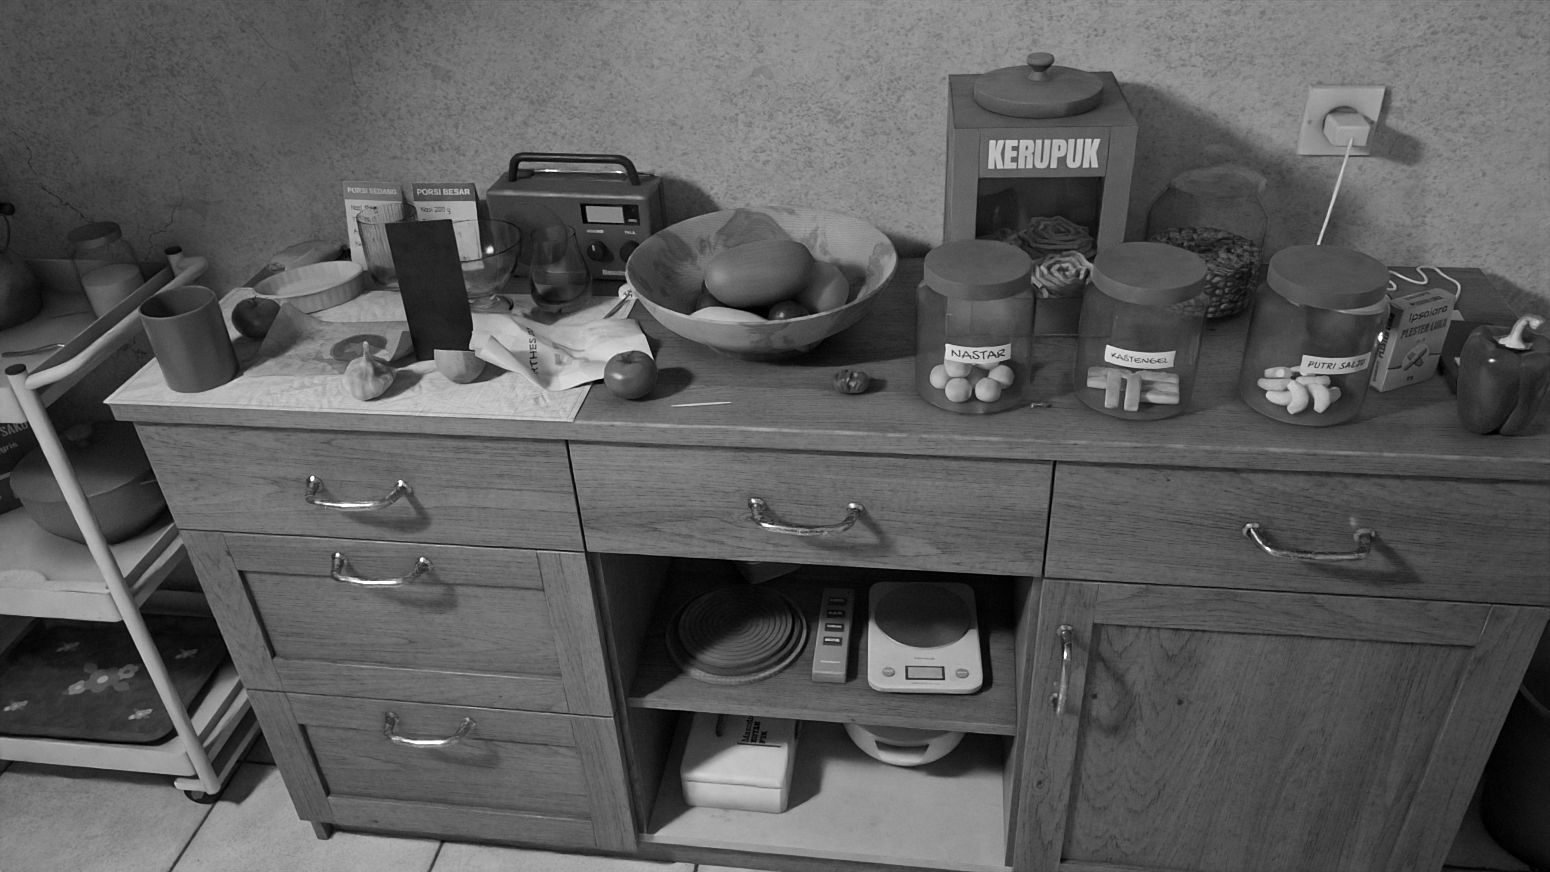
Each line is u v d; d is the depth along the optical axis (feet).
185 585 7.074
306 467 4.489
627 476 4.291
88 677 6.557
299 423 4.321
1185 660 4.439
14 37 5.226
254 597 4.976
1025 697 4.719
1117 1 4.490
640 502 4.351
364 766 5.520
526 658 4.949
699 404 4.182
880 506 4.204
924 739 5.538
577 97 5.010
